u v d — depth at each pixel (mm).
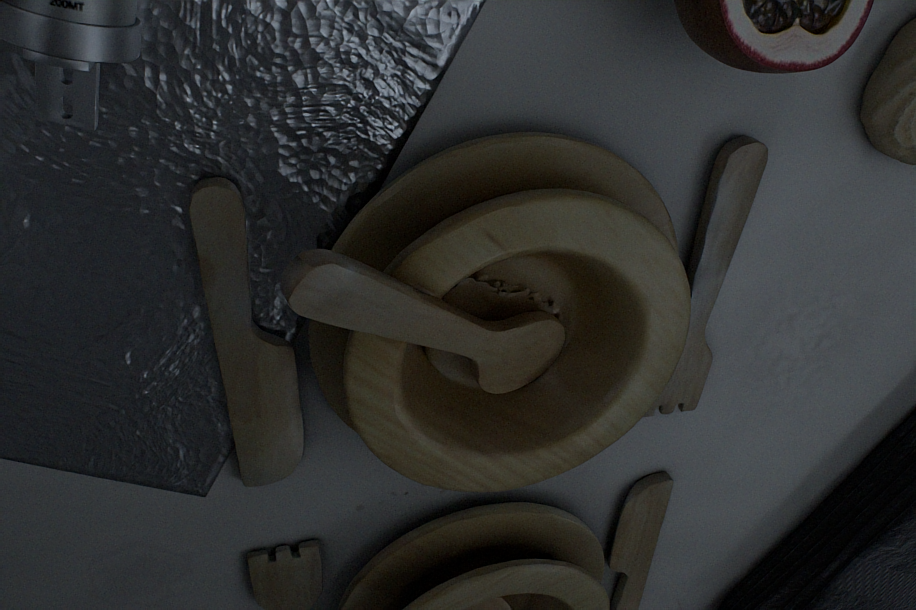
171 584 273
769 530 372
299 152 189
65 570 254
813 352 297
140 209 187
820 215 253
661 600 384
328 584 299
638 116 211
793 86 219
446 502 289
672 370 227
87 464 229
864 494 356
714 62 207
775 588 378
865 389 322
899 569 358
